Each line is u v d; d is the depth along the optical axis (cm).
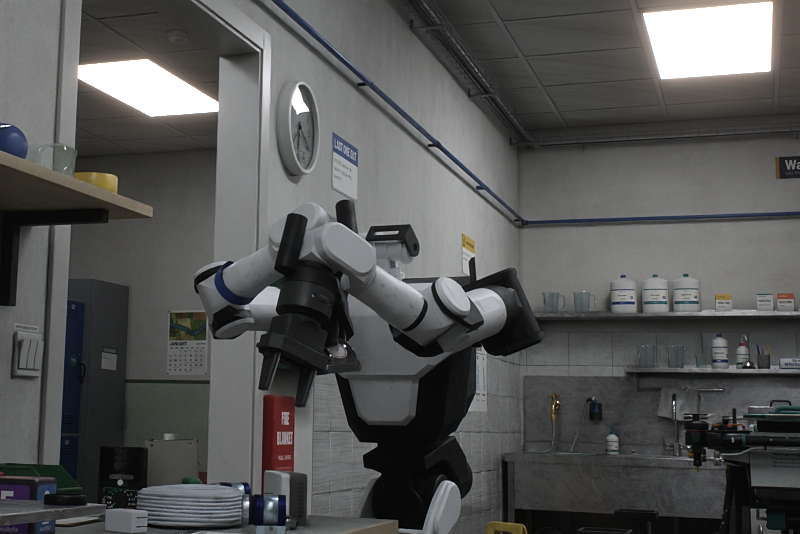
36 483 168.1
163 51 646.2
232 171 373.9
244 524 186.9
